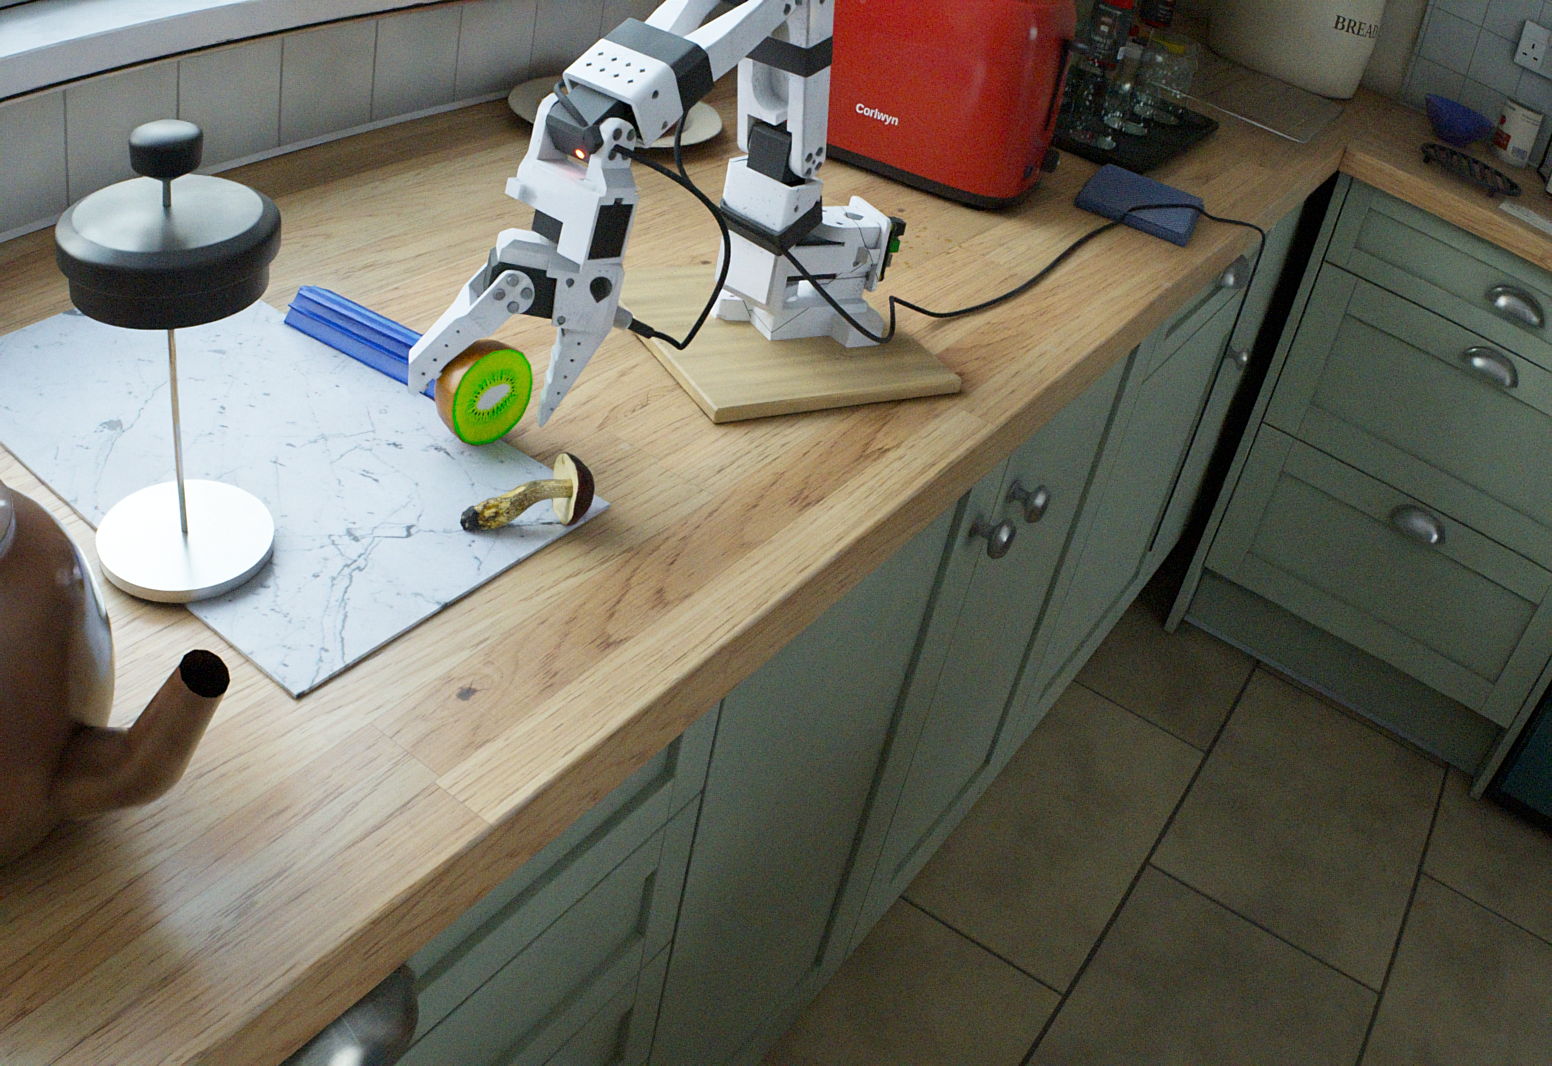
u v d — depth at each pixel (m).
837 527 0.714
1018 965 1.652
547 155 0.657
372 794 0.502
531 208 0.992
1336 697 2.239
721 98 1.310
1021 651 1.505
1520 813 2.057
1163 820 1.919
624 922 0.808
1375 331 1.909
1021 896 1.750
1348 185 1.839
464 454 0.700
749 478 0.737
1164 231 1.211
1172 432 1.756
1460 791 2.092
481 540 0.642
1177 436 1.809
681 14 0.672
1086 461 1.353
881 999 1.571
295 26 0.929
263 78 0.955
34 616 0.394
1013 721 1.625
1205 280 1.240
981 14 1.081
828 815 1.104
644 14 1.321
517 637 0.594
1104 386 1.274
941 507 0.812
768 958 1.157
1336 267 1.900
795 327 0.859
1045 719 2.063
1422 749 2.170
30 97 0.781
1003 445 0.870
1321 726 2.173
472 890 0.508
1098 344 0.982
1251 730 2.131
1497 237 1.700
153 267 0.466
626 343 0.839
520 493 0.646
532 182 0.652
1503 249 1.735
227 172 0.961
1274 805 1.986
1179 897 1.794
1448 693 2.046
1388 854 1.934
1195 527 2.637
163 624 0.553
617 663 0.592
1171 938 1.728
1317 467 2.042
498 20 1.147
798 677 0.878
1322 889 1.849
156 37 0.824
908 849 1.468
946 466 0.789
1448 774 2.125
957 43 1.099
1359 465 1.998
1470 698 2.025
